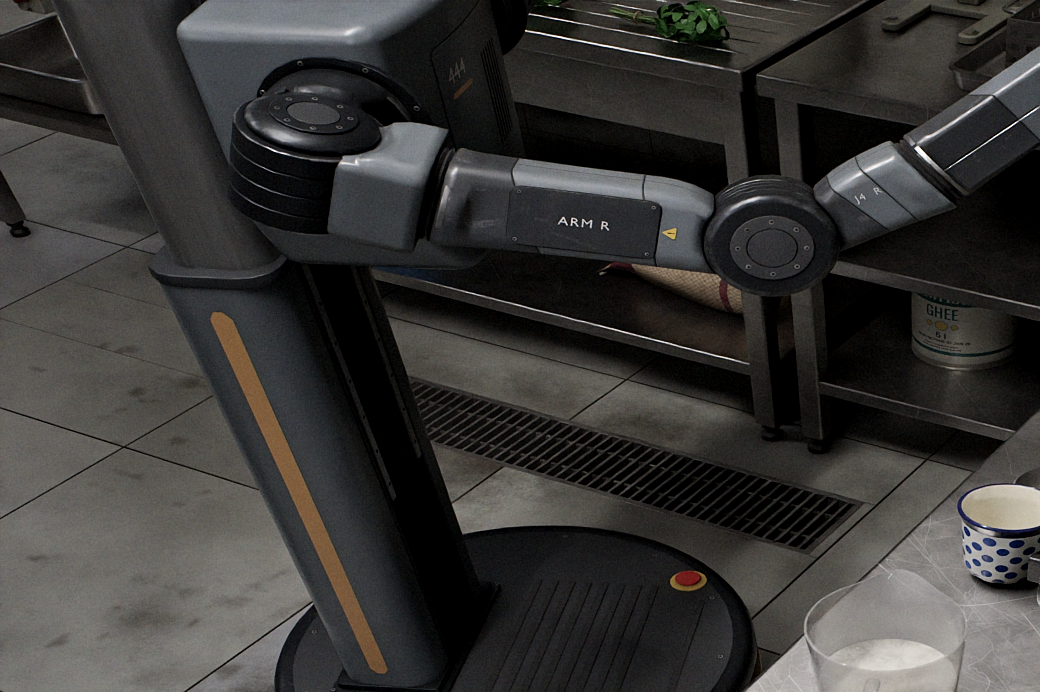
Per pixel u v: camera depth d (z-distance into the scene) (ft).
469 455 9.708
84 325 10.827
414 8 4.519
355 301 5.856
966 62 7.539
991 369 9.285
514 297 9.907
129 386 10.280
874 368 9.300
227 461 9.676
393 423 6.292
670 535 9.126
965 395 9.091
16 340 10.693
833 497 9.379
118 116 4.813
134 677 8.293
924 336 9.197
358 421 5.971
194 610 8.676
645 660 7.221
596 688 7.084
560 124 11.478
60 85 10.155
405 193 4.296
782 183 4.563
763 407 9.567
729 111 7.963
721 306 9.665
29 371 10.416
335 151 4.227
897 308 9.784
